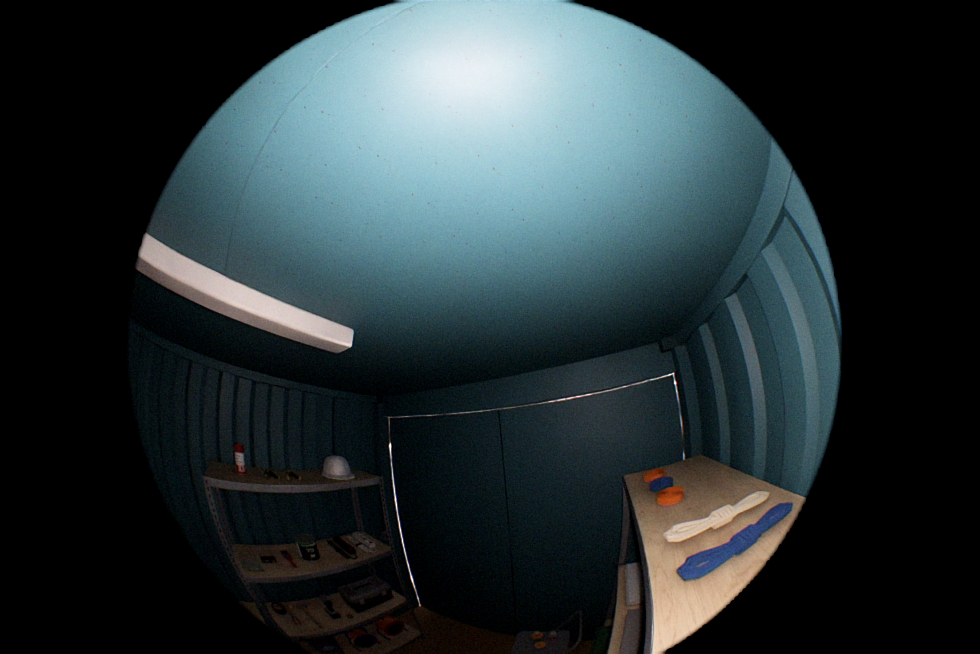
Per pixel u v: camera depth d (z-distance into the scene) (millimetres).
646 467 886
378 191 220
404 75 80
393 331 629
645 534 298
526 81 99
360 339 658
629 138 144
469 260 381
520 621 725
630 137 142
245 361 733
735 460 355
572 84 93
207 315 306
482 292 485
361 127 128
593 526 904
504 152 191
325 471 1037
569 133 158
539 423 1274
